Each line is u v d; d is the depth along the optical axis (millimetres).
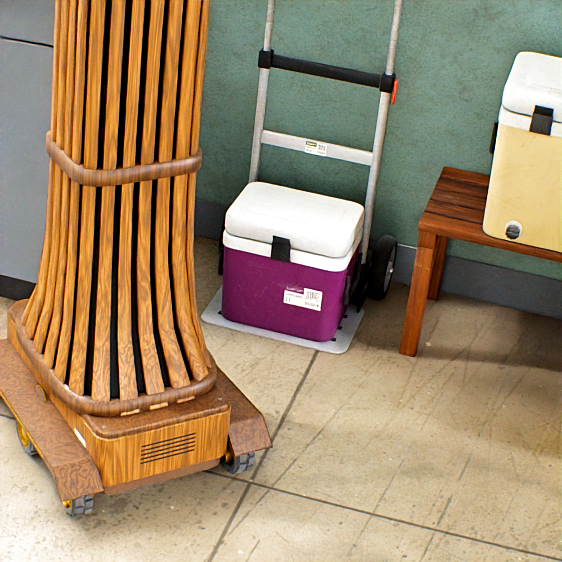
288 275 3110
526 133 2826
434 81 3219
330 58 3268
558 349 3277
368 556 2525
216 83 3386
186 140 2413
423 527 2618
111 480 2503
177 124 2390
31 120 2891
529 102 2790
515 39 3112
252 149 3255
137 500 2602
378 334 3253
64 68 2332
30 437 2535
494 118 3219
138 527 2530
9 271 3097
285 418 2902
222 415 2573
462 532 2615
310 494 2676
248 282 3151
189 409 2547
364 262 3315
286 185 3464
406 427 2918
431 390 3058
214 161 3491
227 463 2698
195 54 2334
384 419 2937
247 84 3363
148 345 2532
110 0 2219
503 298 3429
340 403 2975
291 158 3424
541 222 2916
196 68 2362
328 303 3120
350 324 3271
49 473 2645
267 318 3186
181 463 2578
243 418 2657
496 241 2967
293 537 2553
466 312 3393
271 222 3068
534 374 3163
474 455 2849
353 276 3331
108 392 2497
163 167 2404
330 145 3194
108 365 2496
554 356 3245
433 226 2995
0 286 3211
